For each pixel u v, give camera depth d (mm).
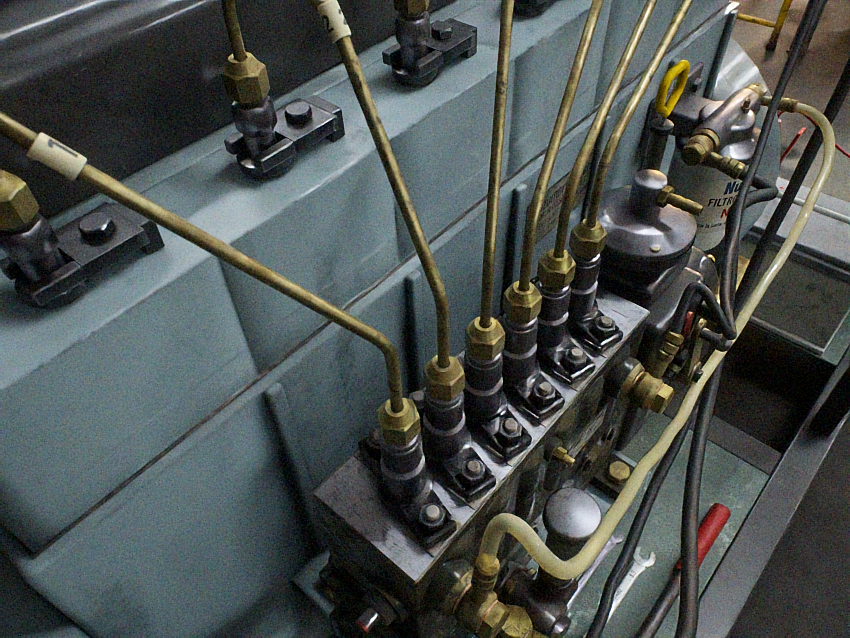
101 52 342
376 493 388
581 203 651
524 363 414
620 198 493
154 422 359
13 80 319
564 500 407
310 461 485
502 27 329
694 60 702
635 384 460
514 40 475
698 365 545
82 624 379
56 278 299
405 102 425
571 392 431
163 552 402
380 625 436
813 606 1007
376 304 453
